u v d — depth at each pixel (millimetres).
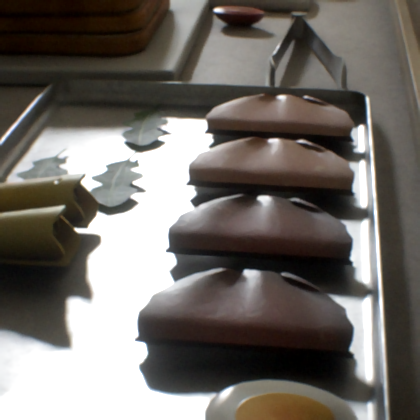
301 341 335
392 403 320
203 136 530
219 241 399
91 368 334
